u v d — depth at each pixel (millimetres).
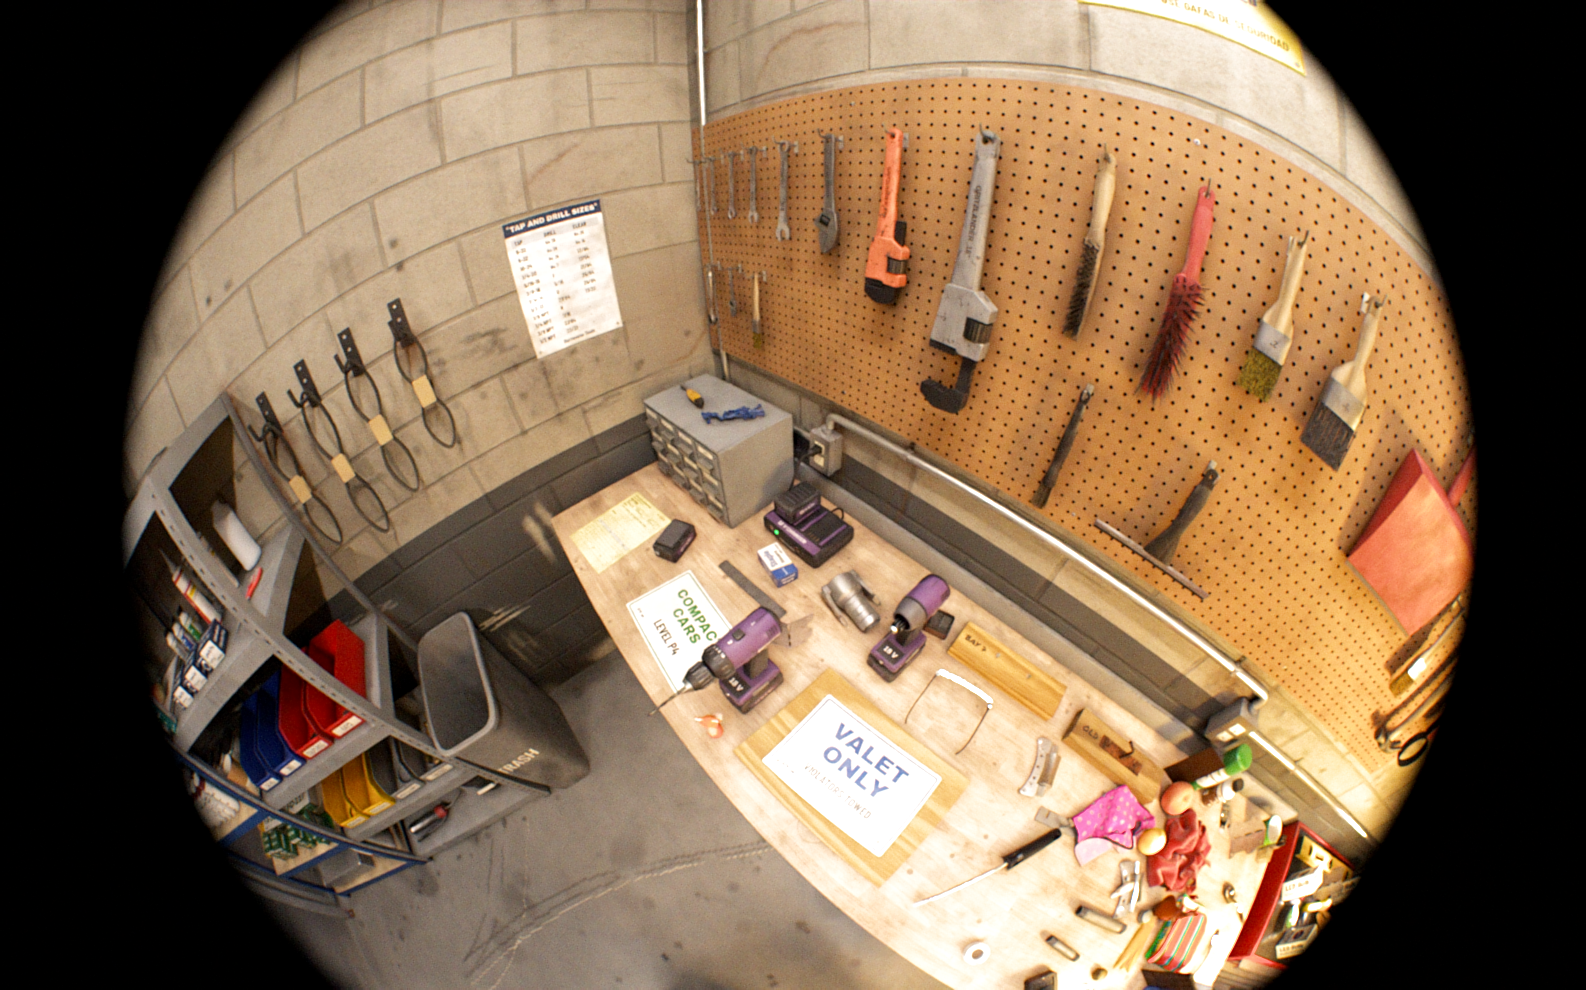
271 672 431
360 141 249
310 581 578
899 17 337
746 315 1085
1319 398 189
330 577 641
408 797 674
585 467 1238
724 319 1176
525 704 1109
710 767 678
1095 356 481
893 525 1068
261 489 386
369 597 774
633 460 1369
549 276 844
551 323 920
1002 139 391
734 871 1061
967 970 325
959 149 448
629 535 1149
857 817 586
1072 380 530
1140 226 325
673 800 1267
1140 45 143
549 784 1129
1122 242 359
